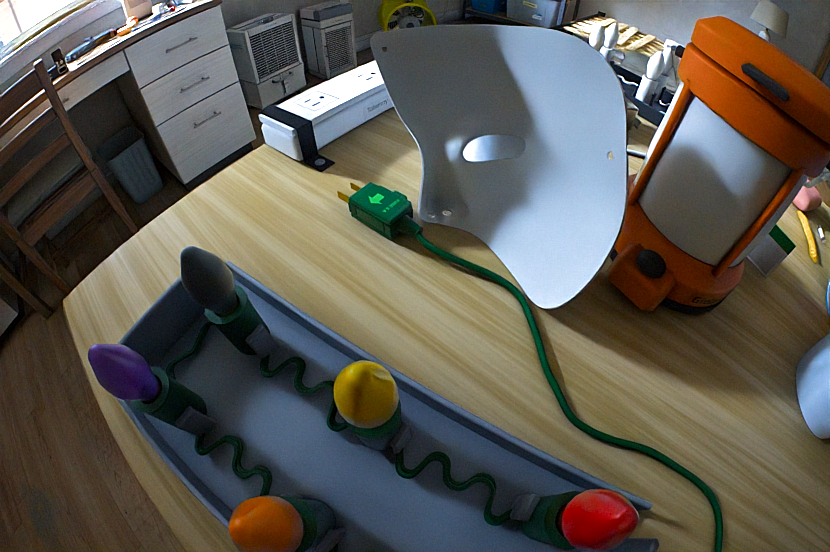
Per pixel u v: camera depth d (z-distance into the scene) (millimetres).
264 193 268
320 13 1616
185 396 142
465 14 2942
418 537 134
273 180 277
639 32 2168
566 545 98
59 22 730
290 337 191
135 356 112
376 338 197
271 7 1603
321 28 1693
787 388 167
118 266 225
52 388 831
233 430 159
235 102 1282
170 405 130
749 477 137
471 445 159
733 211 143
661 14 2053
